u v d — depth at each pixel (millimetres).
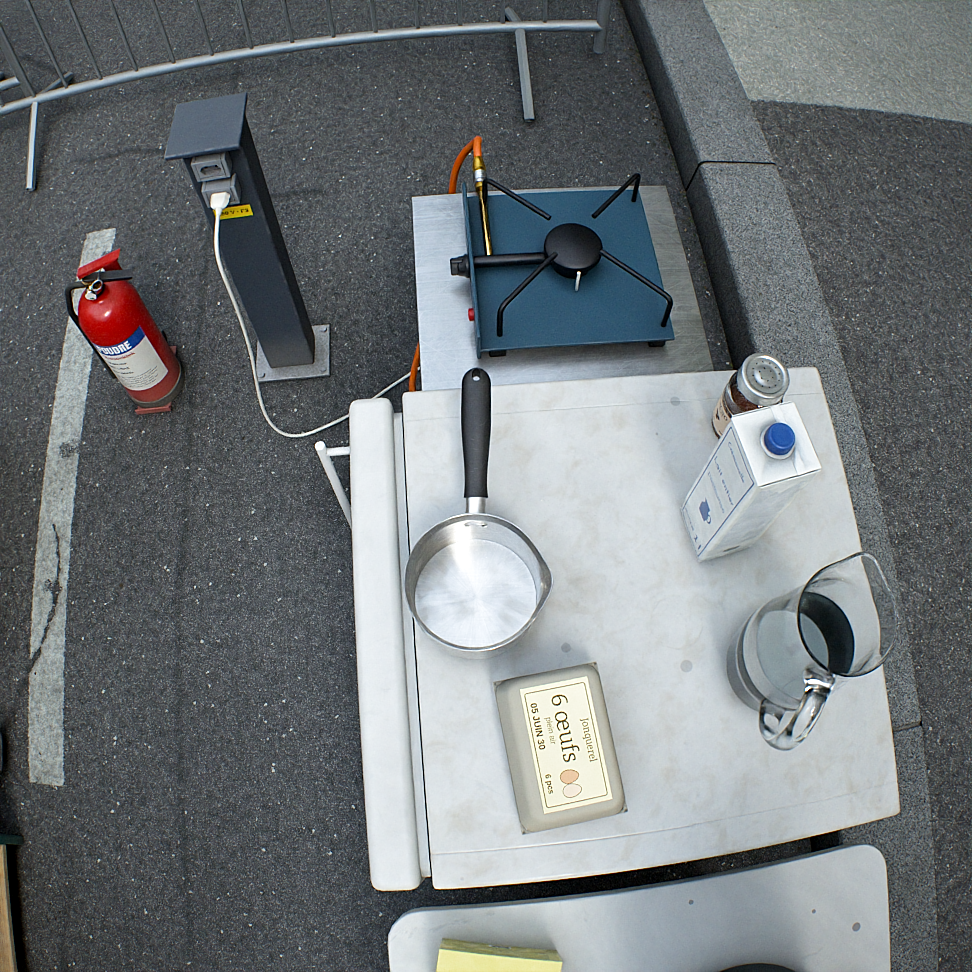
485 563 887
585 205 1244
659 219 1278
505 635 857
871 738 803
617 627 862
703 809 784
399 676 852
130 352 1703
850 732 807
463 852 776
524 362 1179
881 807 772
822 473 924
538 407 961
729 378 973
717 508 788
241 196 1393
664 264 1243
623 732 819
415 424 956
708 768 801
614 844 774
